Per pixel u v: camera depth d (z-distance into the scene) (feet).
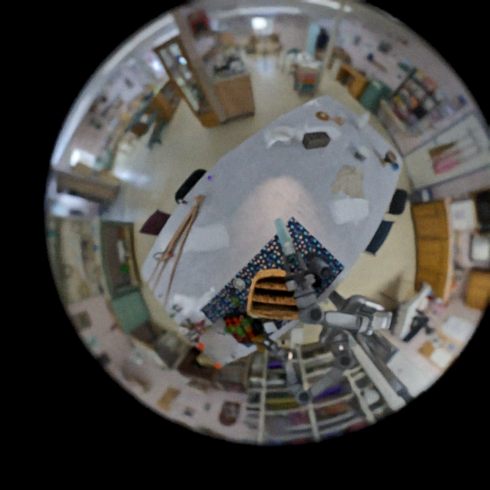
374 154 3.068
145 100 3.271
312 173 2.918
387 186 2.911
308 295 0.976
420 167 4.422
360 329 0.709
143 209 5.250
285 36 6.142
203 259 2.623
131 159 5.925
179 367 1.820
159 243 2.649
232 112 5.354
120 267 3.555
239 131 5.859
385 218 5.212
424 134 3.035
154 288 2.393
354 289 4.724
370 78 4.156
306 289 1.025
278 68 7.309
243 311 2.408
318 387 0.612
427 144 3.208
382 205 2.823
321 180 2.895
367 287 4.711
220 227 2.733
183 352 3.331
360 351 2.495
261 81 6.839
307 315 0.817
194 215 2.682
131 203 5.315
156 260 2.572
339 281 2.556
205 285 2.528
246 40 6.337
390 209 3.151
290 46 8.207
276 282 2.348
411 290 4.414
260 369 2.914
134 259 4.762
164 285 2.467
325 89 6.752
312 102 3.367
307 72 4.372
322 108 3.321
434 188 3.650
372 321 0.781
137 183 5.528
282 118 3.193
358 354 2.385
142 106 3.080
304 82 5.220
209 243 2.679
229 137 5.804
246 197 2.829
